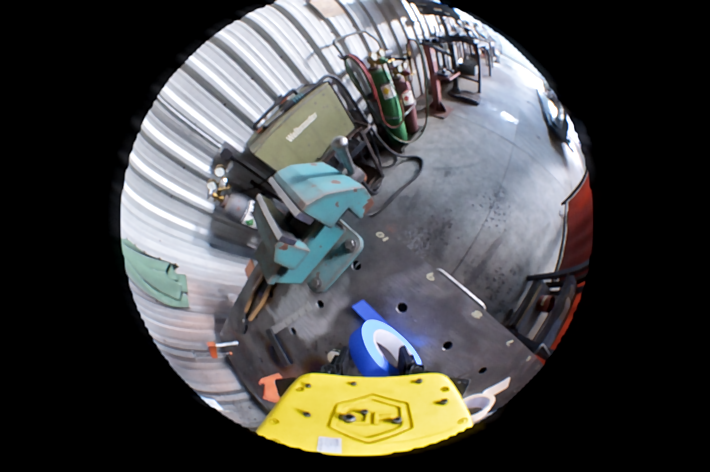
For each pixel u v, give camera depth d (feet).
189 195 2.036
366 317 0.722
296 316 0.862
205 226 2.702
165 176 1.341
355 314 0.755
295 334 0.831
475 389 0.297
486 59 3.952
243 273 3.357
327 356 0.708
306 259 0.775
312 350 0.752
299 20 0.985
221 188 1.803
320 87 1.767
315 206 0.549
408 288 0.707
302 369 0.715
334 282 0.863
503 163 3.103
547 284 1.427
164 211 1.581
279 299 0.968
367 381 0.203
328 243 0.830
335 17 1.270
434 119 4.523
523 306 1.620
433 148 4.173
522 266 2.216
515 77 3.215
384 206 4.102
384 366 0.343
